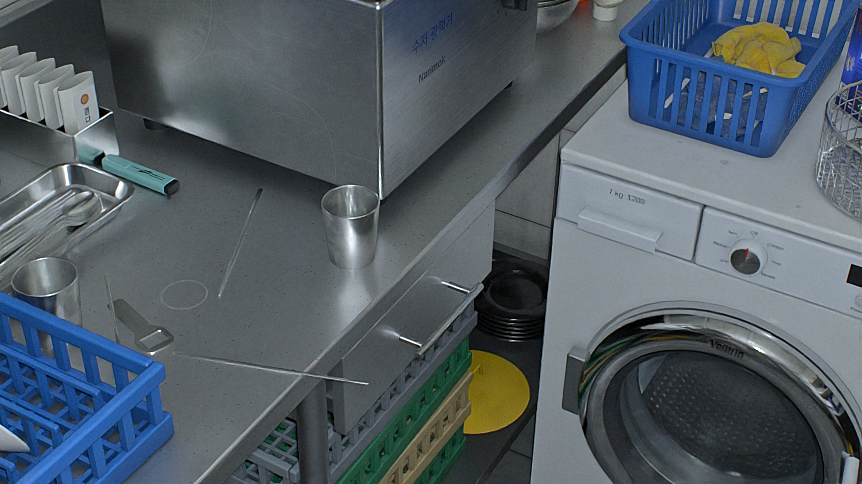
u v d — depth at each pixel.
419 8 1.520
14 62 1.692
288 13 1.510
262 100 1.612
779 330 1.753
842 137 1.610
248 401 1.345
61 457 1.145
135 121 1.810
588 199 1.789
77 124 1.656
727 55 1.941
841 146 1.780
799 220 1.636
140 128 1.794
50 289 1.429
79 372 1.335
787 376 1.720
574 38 2.043
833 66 1.965
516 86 1.911
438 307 1.683
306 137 1.606
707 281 1.762
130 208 1.633
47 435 1.295
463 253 1.702
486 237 1.760
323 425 1.515
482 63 1.738
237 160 1.730
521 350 2.454
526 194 2.621
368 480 1.867
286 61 1.554
